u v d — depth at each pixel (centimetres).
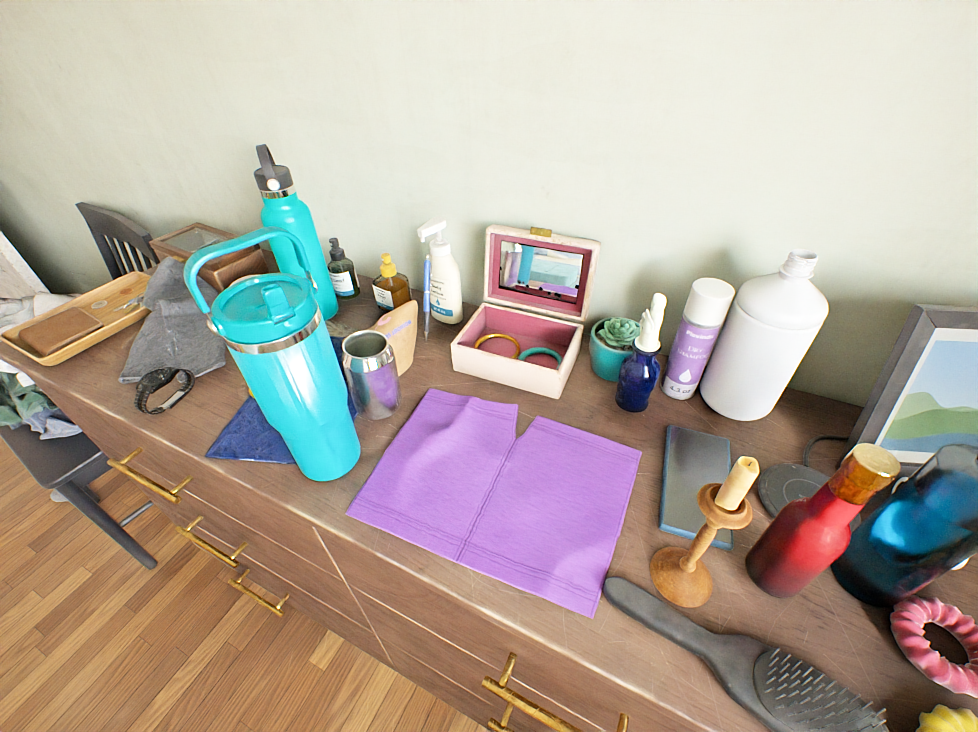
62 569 133.9
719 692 37.6
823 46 43.1
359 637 94.3
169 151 97.5
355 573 61.5
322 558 64.8
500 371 64.4
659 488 52.3
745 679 36.7
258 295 41.0
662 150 54.7
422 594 53.0
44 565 134.9
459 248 78.1
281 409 43.8
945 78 40.9
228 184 95.4
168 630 120.6
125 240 116.8
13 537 142.0
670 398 63.0
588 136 57.5
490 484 52.8
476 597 43.8
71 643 118.9
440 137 66.8
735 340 53.2
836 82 44.2
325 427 47.5
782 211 53.0
